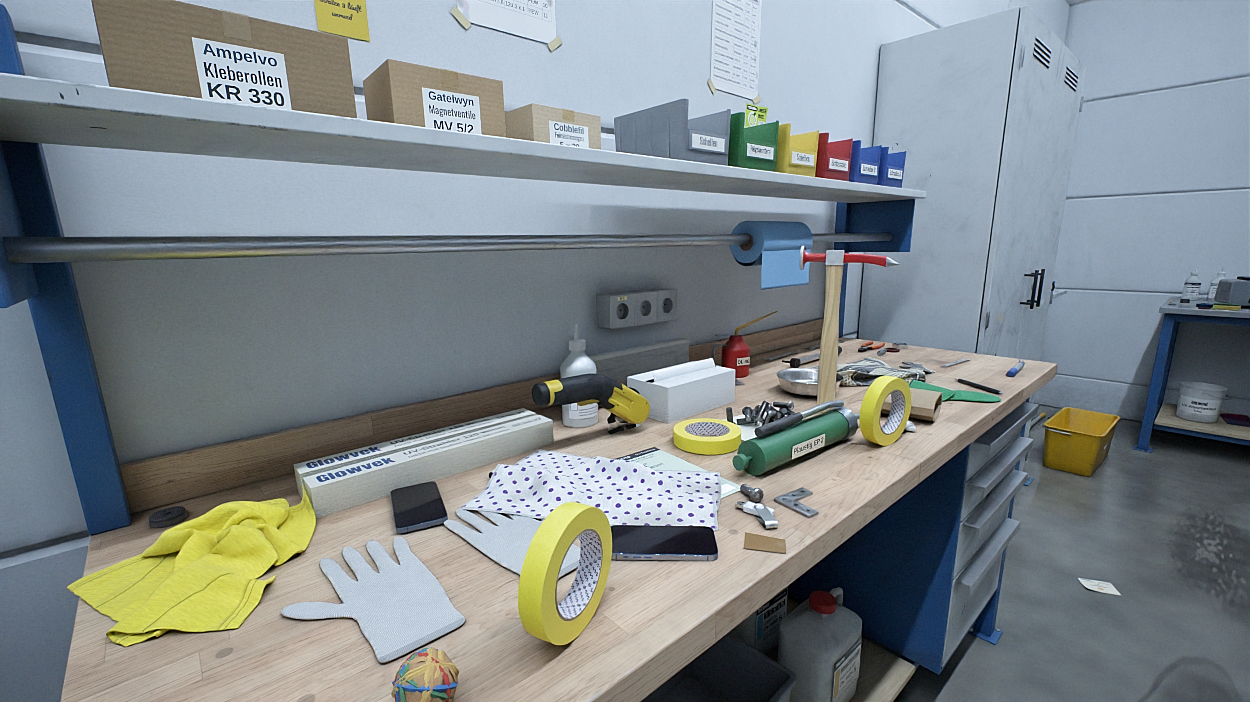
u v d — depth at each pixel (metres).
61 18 0.645
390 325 0.954
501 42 1.011
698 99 1.382
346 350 0.912
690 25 1.325
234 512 0.645
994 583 1.609
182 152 0.675
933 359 1.591
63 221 0.671
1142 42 3.348
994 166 1.759
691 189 1.271
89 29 0.661
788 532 0.665
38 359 0.674
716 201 1.489
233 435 0.823
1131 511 2.468
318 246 0.673
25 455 0.680
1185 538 2.242
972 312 1.872
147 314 0.736
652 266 1.363
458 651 0.480
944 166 1.866
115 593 0.566
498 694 0.433
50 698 0.730
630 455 0.911
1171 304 3.058
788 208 1.729
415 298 0.976
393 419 0.961
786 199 1.714
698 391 1.118
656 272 1.376
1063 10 3.474
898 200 1.751
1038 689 1.510
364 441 0.933
